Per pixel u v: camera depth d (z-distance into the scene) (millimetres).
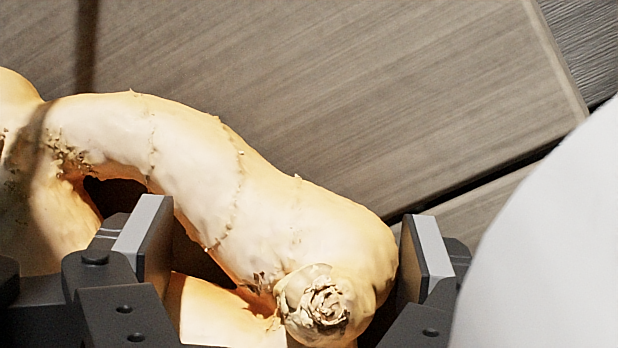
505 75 205
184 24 229
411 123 213
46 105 225
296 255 195
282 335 195
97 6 236
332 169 221
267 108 224
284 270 196
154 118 212
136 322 132
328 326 184
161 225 190
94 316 133
